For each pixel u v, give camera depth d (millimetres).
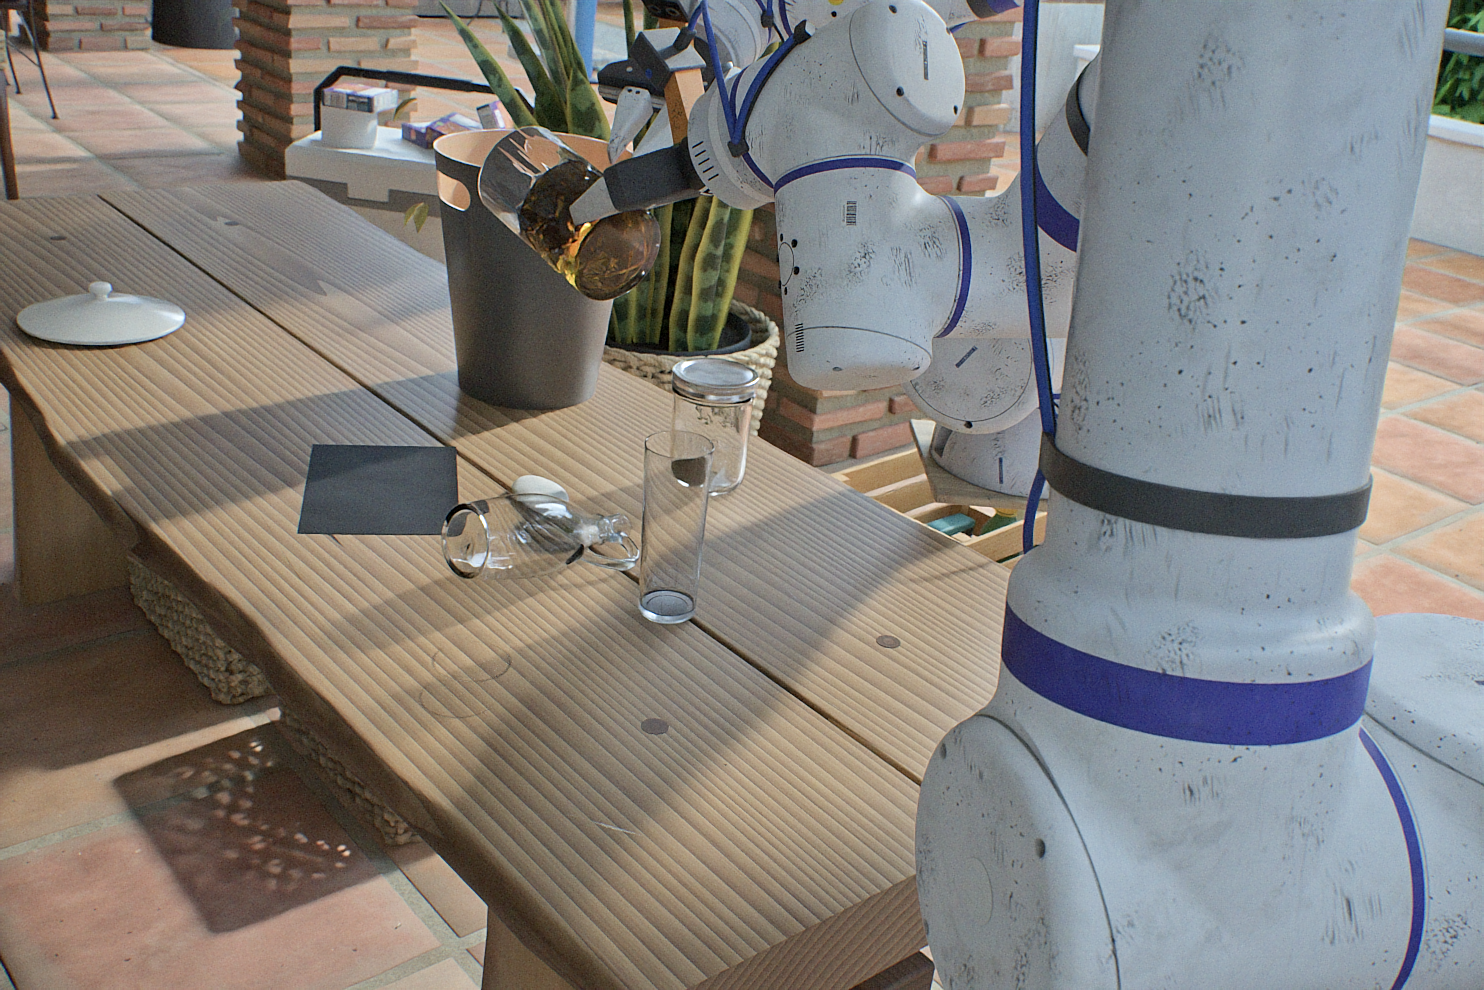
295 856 1754
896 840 1025
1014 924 629
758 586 1347
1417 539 2984
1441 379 4010
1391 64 536
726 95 1026
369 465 1501
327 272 2077
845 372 981
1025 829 617
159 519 1348
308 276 2052
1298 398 563
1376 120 540
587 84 2279
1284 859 607
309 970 1589
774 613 1304
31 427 2104
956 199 1015
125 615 2209
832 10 1360
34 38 5018
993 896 647
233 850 1753
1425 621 757
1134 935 596
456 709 1117
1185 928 603
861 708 1175
